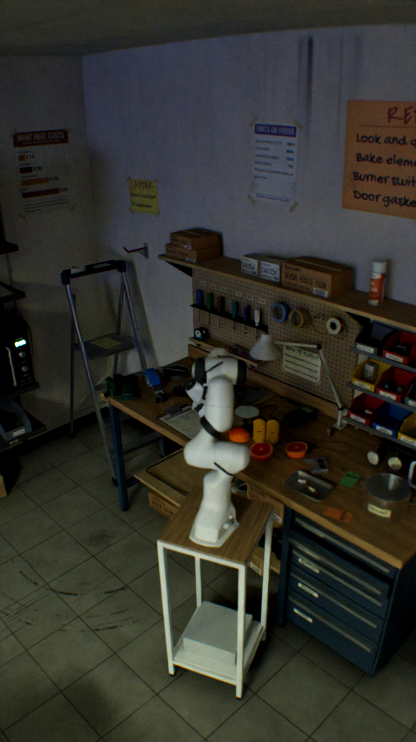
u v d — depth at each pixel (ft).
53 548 11.288
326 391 10.084
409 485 7.712
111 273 13.829
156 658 8.988
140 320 13.604
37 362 13.784
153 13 6.617
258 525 7.540
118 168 12.280
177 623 9.641
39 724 7.855
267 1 5.839
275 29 8.218
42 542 11.439
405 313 8.016
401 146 7.614
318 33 7.857
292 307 9.997
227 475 7.042
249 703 8.239
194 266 10.310
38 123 11.755
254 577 10.603
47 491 12.958
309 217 9.180
